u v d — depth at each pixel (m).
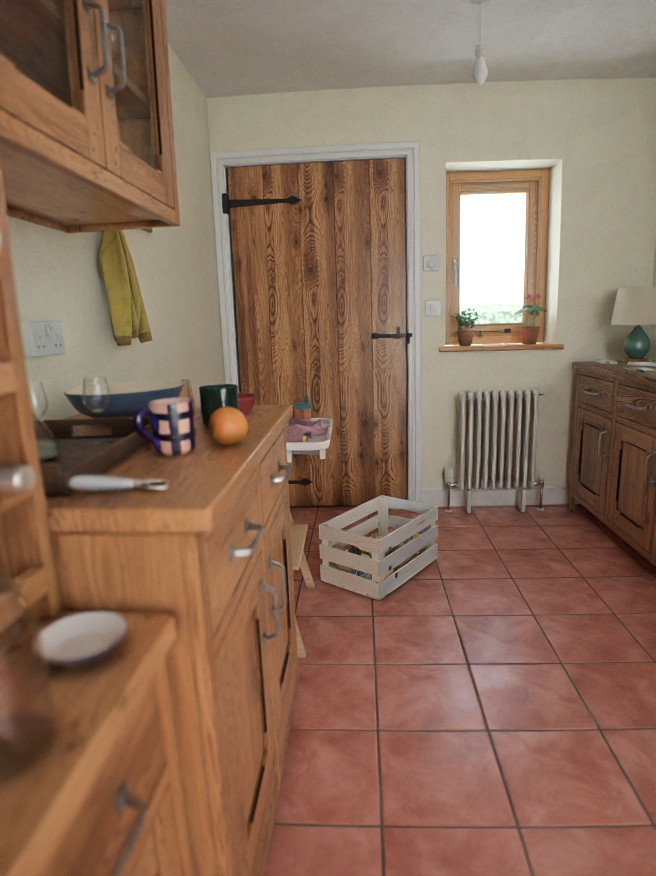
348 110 2.954
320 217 3.083
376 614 2.166
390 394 3.271
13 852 0.396
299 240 3.116
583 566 2.500
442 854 1.158
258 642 1.152
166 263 2.333
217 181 3.061
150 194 1.287
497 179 3.165
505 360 3.188
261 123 2.995
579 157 2.931
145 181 1.257
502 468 3.173
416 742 1.490
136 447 1.055
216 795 0.816
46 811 0.433
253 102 2.974
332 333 3.216
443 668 1.810
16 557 0.720
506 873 1.107
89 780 0.498
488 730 1.524
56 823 0.440
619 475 2.575
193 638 0.760
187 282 2.619
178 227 2.495
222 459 0.974
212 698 0.782
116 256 1.683
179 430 0.995
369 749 1.472
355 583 2.326
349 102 2.945
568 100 2.873
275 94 2.958
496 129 2.928
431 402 3.266
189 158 2.668
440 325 3.169
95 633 0.685
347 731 1.542
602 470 2.750
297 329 3.223
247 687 1.055
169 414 0.982
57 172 0.985
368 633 2.035
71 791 0.466
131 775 0.638
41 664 0.635
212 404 1.232
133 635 0.694
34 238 1.367
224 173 3.062
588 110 2.877
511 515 3.184
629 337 2.843
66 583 0.754
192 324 2.690
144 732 0.682
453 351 3.170
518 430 3.122
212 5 2.082
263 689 1.179
